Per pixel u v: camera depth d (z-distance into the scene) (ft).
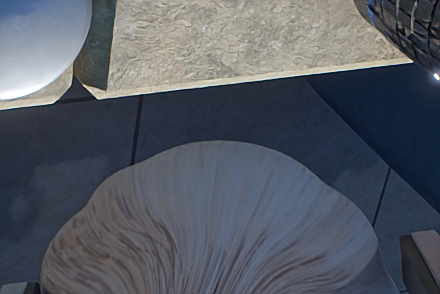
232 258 0.554
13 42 1.043
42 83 1.097
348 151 5.510
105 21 1.562
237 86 4.911
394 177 5.798
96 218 0.589
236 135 5.082
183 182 0.574
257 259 0.556
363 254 0.582
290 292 0.556
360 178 5.673
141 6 1.565
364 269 0.582
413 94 3.566
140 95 4.682
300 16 1.715
